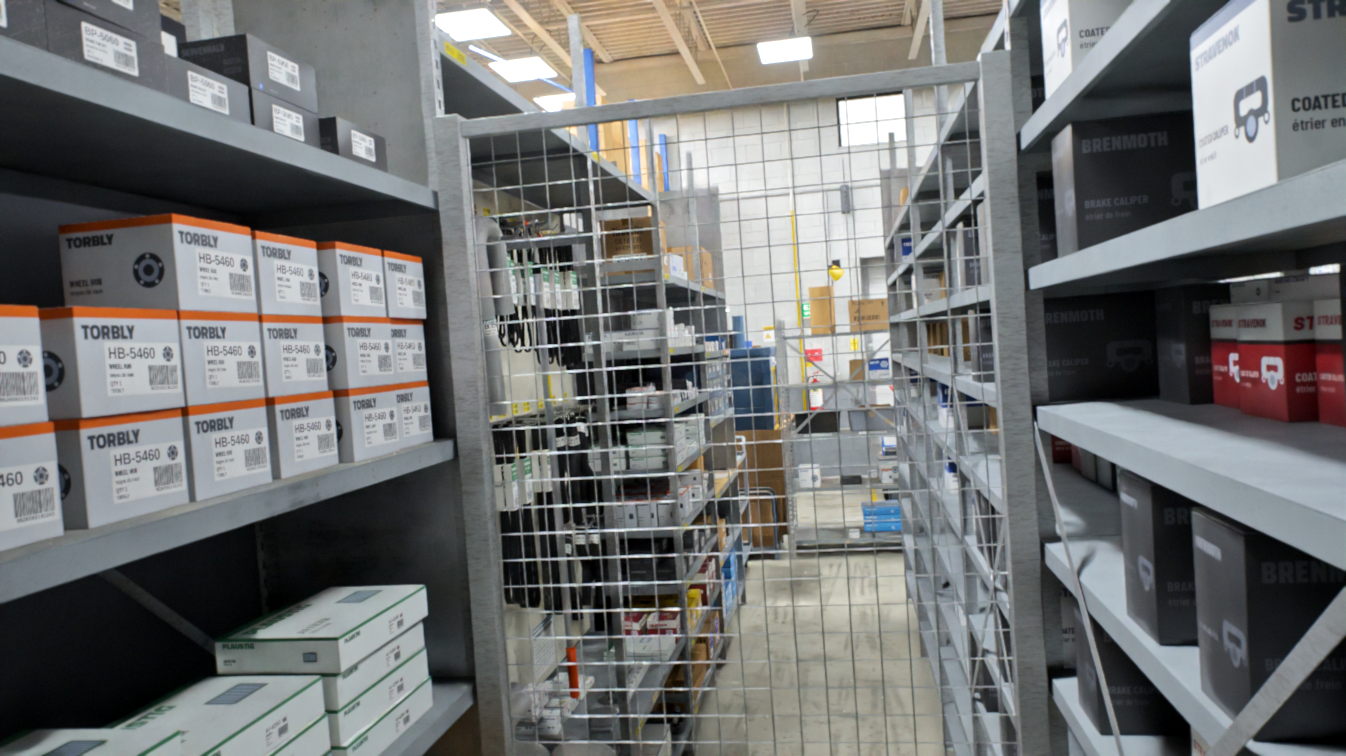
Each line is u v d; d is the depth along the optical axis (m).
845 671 4.971
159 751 1.054
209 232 1.204
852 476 7.518
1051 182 1.808
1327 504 0.686
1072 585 1.444
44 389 0.954
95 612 1.509
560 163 3.200
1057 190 1.435
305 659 1.431
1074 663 1.707
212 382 1.190
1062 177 1.399
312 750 1.375
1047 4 1.408
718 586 5.171
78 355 0.983
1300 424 1.146
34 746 1.066
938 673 4.309
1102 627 1.398
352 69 1.861
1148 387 1.670
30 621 1.389
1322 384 1.134
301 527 1.922
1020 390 1.624
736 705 4.611
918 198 3.893
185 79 1.191
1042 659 1.637
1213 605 0.907
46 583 0.876
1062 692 1.580
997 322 1.625
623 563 4.413
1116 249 1.108
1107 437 1.198
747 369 8.390
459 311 1.786
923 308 3.646
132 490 1.051
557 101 10.099
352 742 1.444
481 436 1.790
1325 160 0.717
